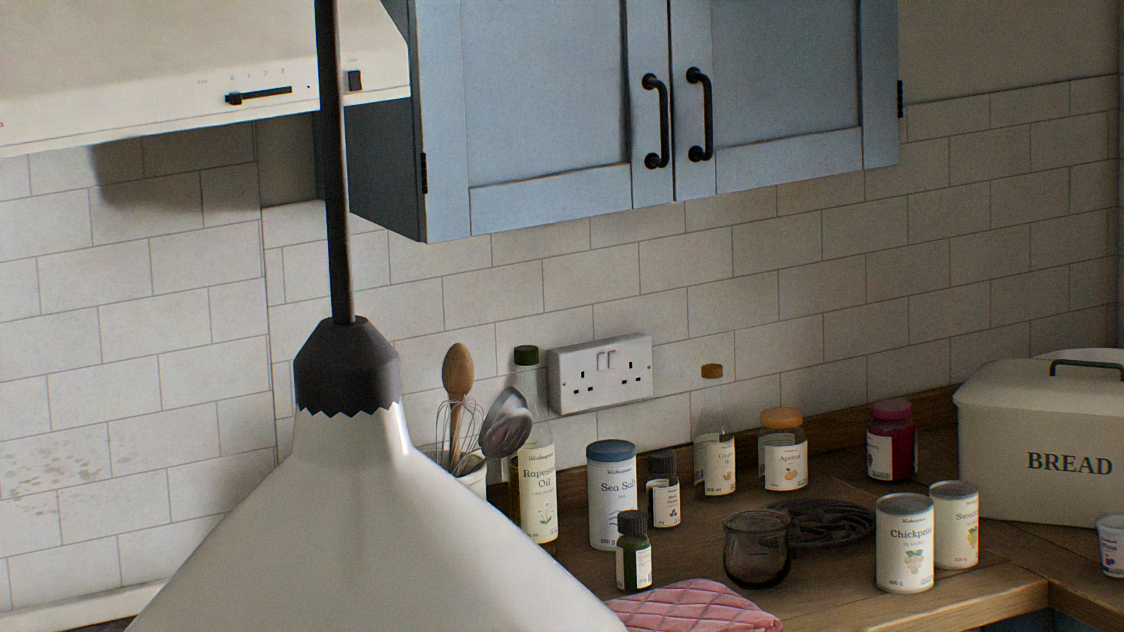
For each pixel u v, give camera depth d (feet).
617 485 12.900
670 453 13.185
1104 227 14.825
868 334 14.217
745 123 12.385
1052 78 14.487
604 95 12.014
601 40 11.952
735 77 12.311
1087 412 12.831
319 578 4.577
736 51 12.286
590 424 13.533
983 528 13.066
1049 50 14.441
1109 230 14.846
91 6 10.600
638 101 12.066
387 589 4.568
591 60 11.949
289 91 10.662
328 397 4.657
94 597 12.380
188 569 4.768
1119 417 12.772
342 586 4.565
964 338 14.519
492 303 13.139
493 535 4.736
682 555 12.897
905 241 14.209
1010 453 13.043
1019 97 14.374
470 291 13.070
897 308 14.271
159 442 12.470
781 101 12.452
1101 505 12.939
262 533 4.663
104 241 12.150
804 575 12.595
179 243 12.322
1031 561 12.633
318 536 4.616
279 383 12.696
